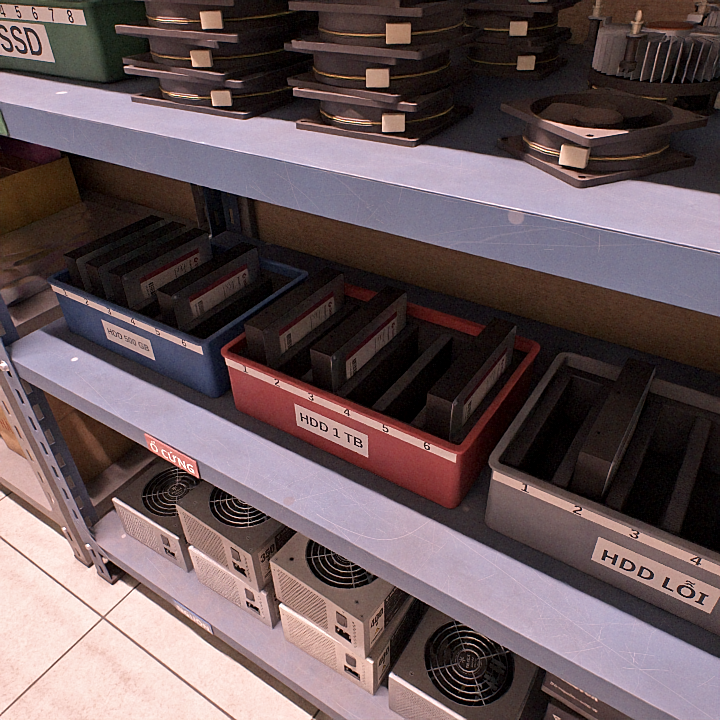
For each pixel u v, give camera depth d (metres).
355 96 0.379
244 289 0.780
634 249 0.275
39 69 0.569
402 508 0.581
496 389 0.607
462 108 0.430
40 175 1.126
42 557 1.141
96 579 1.100
